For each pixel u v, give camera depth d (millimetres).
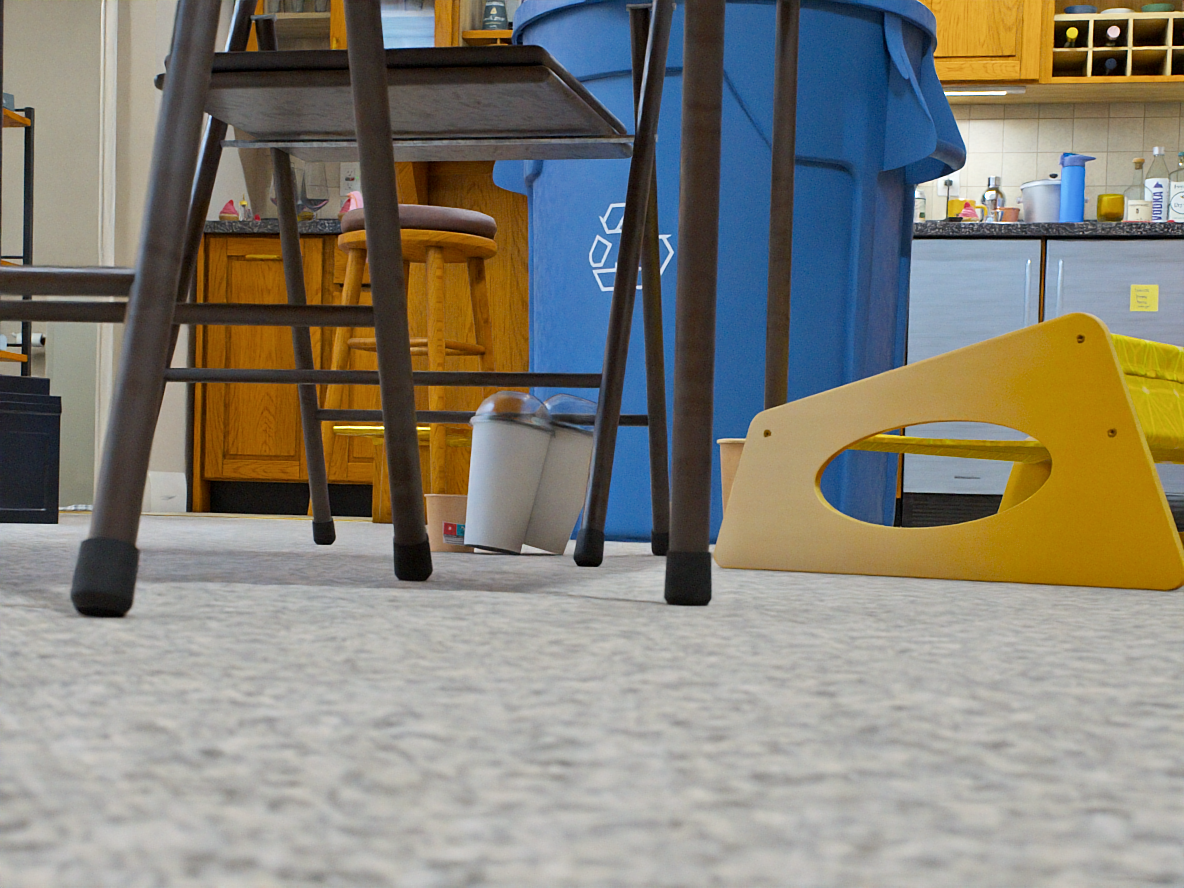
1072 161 5810
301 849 291
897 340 3105
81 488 6717
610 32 2904
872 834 318
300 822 315
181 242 878
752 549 1735
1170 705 558
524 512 2019
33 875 267
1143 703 561
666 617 934
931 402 1616
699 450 1047
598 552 1681
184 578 1231
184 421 6032
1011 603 1194
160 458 5855
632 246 1807
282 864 278
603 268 2948
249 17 2025
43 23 7776
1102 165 6120
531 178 3122
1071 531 1536
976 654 742
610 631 818
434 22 6150
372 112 1139
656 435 2097
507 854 291
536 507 2045
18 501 3158
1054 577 1545
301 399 2174
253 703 494
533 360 3233
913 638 827
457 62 1685
